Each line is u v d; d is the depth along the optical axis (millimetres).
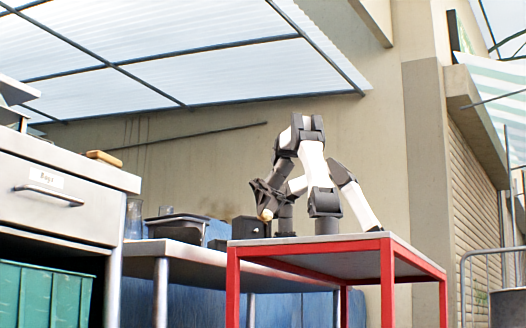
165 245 1430
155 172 5710
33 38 4394
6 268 1020
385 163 4672
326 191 1642
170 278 2040
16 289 1035
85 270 1316
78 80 5258
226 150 5391
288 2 3625
